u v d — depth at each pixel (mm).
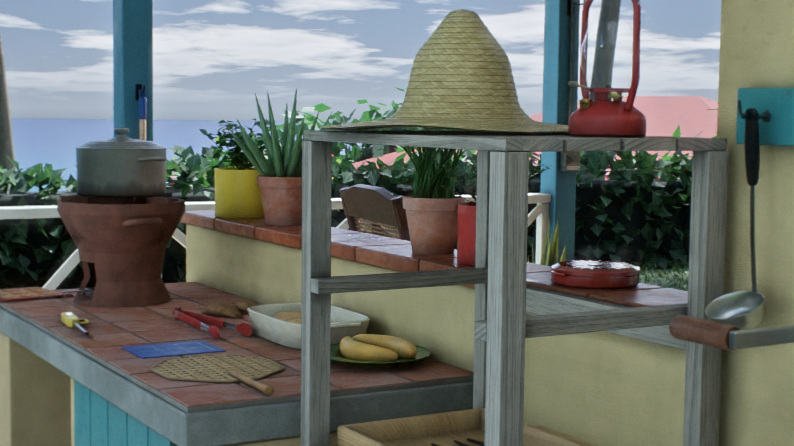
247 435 2246
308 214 2184
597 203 11186
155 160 3265
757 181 1804
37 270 8776
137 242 3276
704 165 1867
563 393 2279
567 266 2274
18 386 3432
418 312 2700
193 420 2193
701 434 1897
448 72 2027
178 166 9557
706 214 1868
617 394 2151
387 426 2256
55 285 4753
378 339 2639
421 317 2690
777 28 1820
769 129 1810
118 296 3284
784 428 1834
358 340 2675
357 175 9895
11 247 8663
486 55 2042
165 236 3337
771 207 1841
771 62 1832
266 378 2436
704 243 1873
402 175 10088
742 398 1903
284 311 2937
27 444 3456
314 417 2213
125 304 3282
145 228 3265
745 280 1890
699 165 1876
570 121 1879
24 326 3096
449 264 2572
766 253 1853
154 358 2609
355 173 9886
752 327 1789
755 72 1859
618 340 2144
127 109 4791
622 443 2145
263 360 2588
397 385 2403
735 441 1918
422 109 2029
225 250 3591
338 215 9958
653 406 2075
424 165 2736
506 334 1706
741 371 1903
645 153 11601
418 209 2719
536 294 2257
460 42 2042
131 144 3282
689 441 1914
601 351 2184
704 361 1888
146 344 2764
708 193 1865
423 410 2424
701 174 1873
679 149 1833
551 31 5796
